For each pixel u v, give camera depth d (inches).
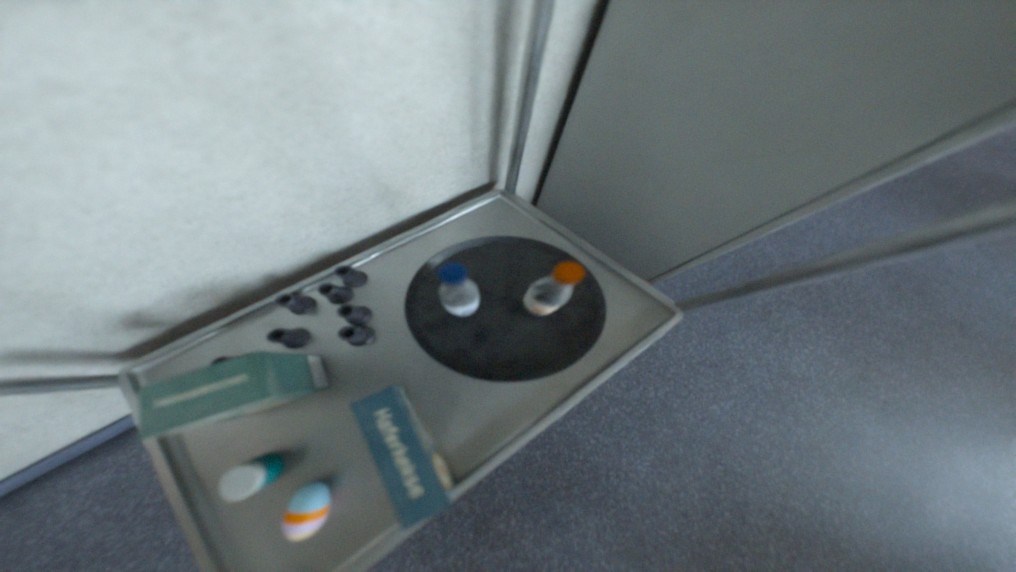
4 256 10.18
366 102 12.78
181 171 11.02
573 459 24.43
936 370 28.42
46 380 13.46
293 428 15.42
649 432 25.48
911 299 32.13
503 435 15.40
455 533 22.03
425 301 18.89
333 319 18.37
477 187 24.24
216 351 17.31
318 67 10.65
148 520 22.14
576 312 18.67
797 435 25.53
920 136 10.83
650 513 22.77
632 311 18.92
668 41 14.06
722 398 26.91
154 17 7.64
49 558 21.04
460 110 16.16
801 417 26.23
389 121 14.23
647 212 22.62
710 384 27.49
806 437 25.46
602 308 18.26
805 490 23.62
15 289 11.25
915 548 21.97
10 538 21.54
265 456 13.86
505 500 23.03
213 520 13.55
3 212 9.20
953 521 22.79
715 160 16.43
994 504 23.34
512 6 12.80
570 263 12.34
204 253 14.70
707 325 30.33
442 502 11.90
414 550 21.53
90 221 10.74
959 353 29.27
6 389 12.29
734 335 29.85
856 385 27.63
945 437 25.61
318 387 15.25
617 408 26.38
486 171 22.94
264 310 18.55
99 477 23.39
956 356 29.12
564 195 28.40
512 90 17.09
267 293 20.42
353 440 15.19
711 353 28.92
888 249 9.10
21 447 19.60
